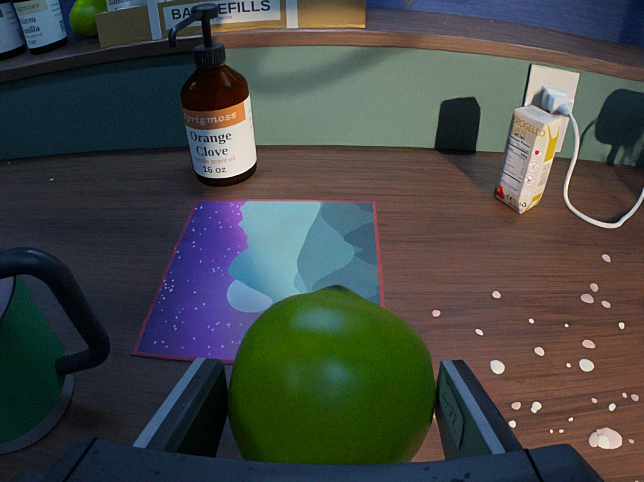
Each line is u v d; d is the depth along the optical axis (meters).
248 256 0.368
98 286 0.342
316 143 0.524
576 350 0.281
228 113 0.401
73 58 0.437
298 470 0.061
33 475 0.065
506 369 0.274
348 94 0.479
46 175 0.499
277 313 0.122
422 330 0.305
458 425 0.101
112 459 0.059
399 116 0.494
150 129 0.517
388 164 0.488
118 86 0.477
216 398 0.116
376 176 0.468
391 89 0.472
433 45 0.422
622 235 0.384
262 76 0.469
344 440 0.100
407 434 0.109
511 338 0.295
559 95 0.429
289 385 0.104
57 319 0.311
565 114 0.412
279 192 0.446
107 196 0.451
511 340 0.294
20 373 0.201
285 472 0.061
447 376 0.117
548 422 0.238
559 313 0.310
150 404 0.257
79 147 0.536
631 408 0.235
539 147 0.361
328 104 0.489
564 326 0.299
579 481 0.052
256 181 0.464
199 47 0.384
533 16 0.522
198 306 0.324
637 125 0.462
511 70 0.442
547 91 0.435
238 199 0.435
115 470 0.057
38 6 0.435
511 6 0.517
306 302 0.122
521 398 0.255
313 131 0.513
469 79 0.455
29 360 0.209
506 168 0.402
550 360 0.276
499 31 0.458
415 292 0.335
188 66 0.461
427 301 0.327
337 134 0.514
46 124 0.510
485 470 0.059
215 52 0.377
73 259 0.369
